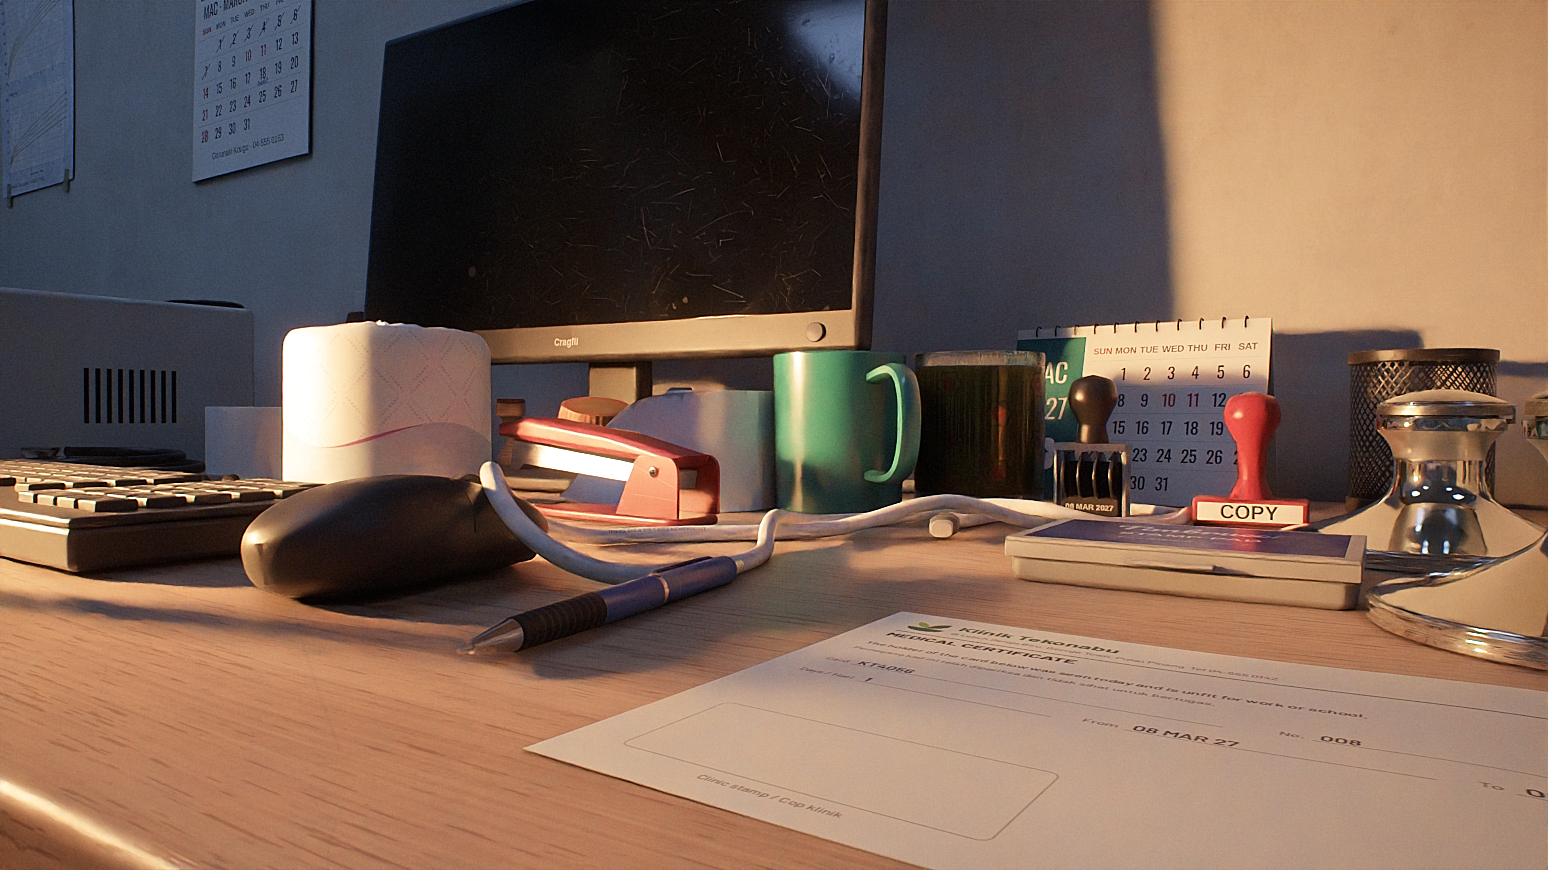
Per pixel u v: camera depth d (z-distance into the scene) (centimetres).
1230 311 71.6
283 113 133.9
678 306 74.3
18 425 100.6
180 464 94.5
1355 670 22.9
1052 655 24.5
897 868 13.1
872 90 67.0
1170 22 73.6
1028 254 79.6
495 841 13.8
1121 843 13.7
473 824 14.4
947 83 83.2
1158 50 74.1
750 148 71.8
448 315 88.2
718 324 72.2
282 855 13.2
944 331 83.5
